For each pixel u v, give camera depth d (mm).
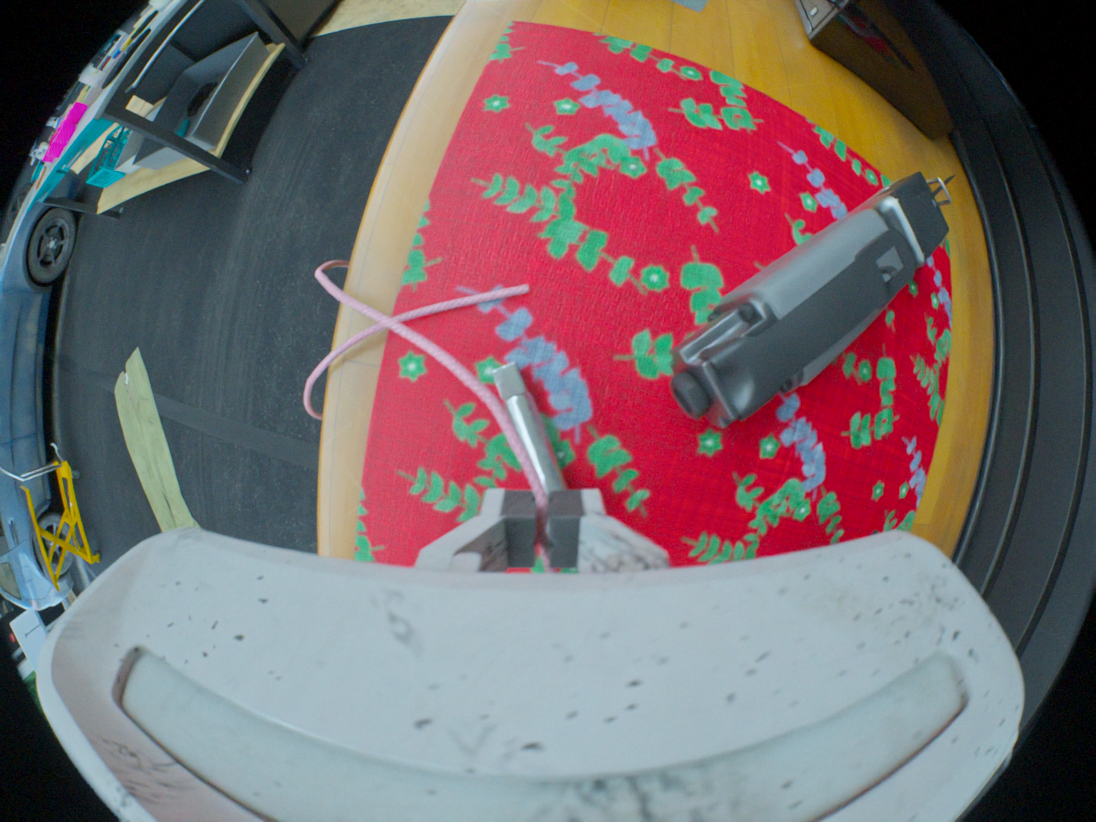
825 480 154
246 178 949
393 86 922
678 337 144
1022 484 111
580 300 142
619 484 153
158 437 1097
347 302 126
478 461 151
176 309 1024
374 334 146
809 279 102
